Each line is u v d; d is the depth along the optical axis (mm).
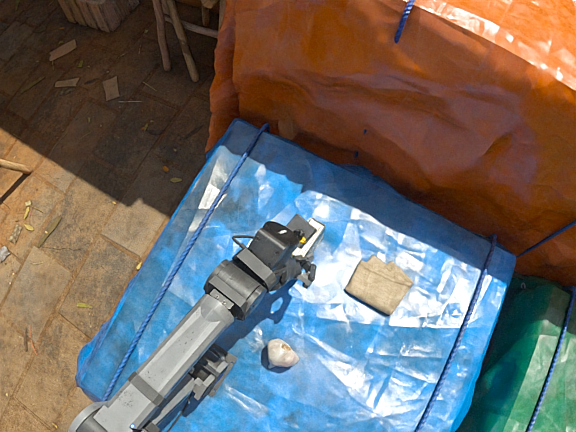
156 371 474
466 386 822
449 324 867
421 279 900
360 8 661
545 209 844
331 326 863
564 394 845
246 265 582
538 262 1038
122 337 839
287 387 819
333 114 946
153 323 852
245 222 933
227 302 537
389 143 947
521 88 623
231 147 994
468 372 832
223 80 1006
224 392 810
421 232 936
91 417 426
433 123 828
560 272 1036
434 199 1046
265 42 823
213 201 948
